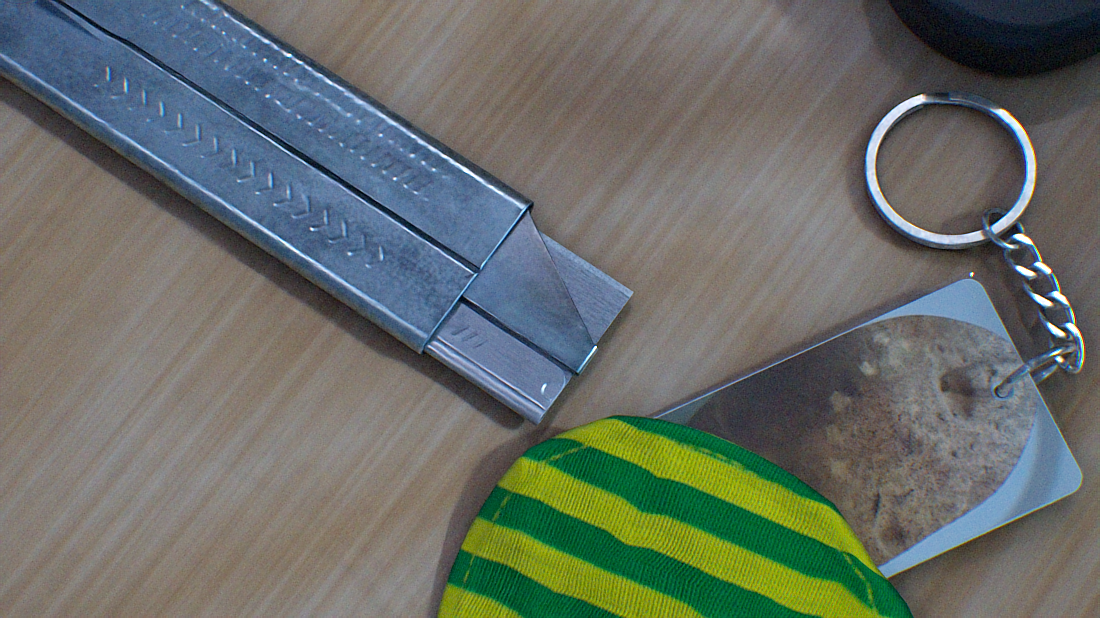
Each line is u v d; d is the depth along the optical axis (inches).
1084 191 15.42
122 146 15.40
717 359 15.09
